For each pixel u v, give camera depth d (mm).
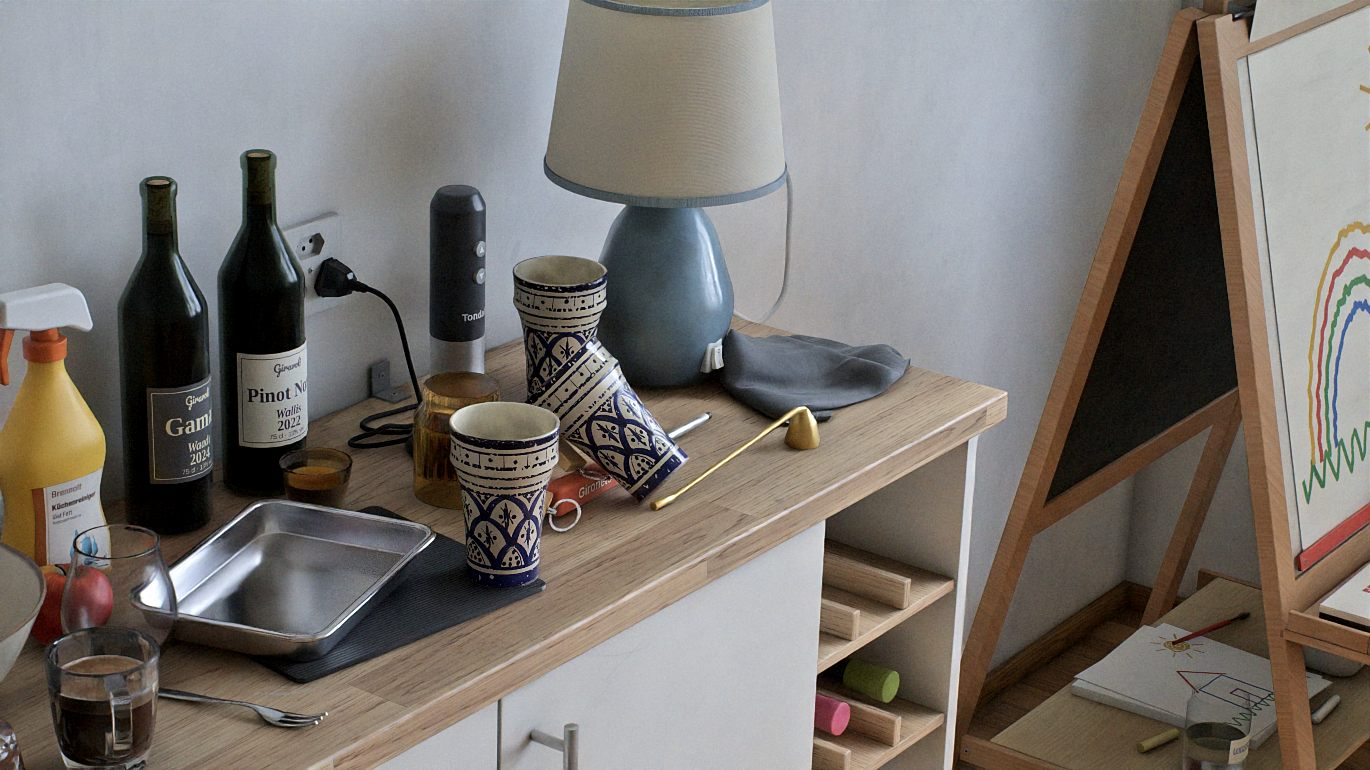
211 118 2454
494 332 2854
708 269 2723
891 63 3354
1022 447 3880
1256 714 3415
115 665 2028
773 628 2542
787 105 3193
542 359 2664
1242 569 4139
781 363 2770
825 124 3268
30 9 2259
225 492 2491
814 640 2608
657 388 2753
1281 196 3070
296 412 2465
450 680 2173
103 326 2409
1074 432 3257
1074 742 3361
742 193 2641
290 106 2531
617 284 2718
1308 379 3130
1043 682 4026
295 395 2458
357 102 2603
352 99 2596
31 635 2219
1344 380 3203
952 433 2712
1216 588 3778
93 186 2361
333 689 2152
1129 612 4251
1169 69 2976
